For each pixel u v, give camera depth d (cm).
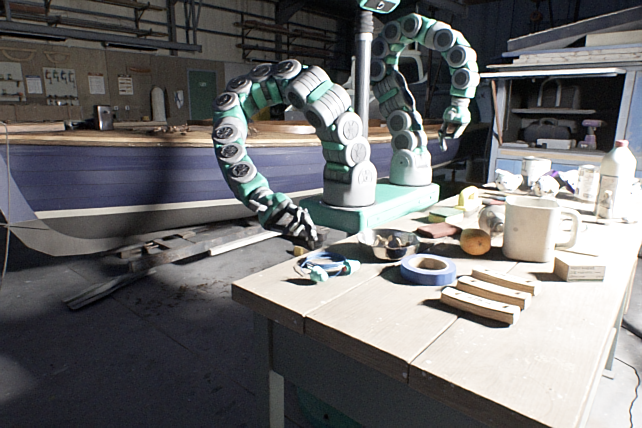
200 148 250.4
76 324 223.9
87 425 153.9
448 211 126.7
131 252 322.0
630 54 304.6
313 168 293.4
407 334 64.7
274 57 1433.2
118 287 266.3
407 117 154.1
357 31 139.3
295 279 84.5
